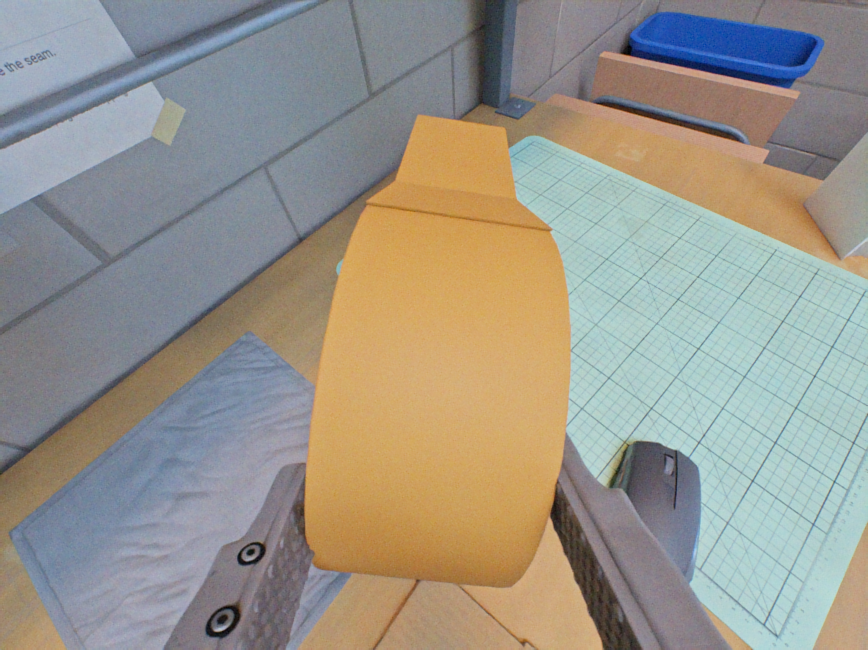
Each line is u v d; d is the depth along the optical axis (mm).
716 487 342
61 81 304
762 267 477
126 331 442
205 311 511
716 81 902
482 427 105
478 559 118
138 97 346
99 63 316
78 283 384
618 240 519
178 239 438
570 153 637
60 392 418
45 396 408
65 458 402
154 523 359
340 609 313
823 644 281
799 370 398
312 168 537
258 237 520
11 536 362
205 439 402
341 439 103
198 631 78
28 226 334
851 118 1244
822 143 1329
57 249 357
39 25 282
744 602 296
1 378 370
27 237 337
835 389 385
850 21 1111
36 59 288
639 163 613
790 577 303
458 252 123
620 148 639
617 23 1140
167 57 337
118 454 400
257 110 439
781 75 1032
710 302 453
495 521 110
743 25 1188
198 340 476
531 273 121
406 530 112
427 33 581
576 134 671
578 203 567
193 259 463
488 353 107
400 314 109
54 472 394
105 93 315
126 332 443
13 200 315
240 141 440
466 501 108
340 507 108
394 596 316
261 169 478
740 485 342
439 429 104
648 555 81
